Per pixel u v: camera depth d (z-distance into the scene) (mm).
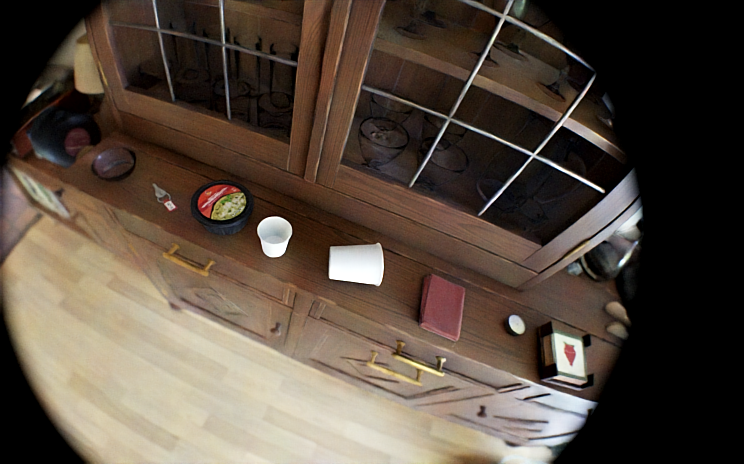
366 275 486
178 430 1028
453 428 1177
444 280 551
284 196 628
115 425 989
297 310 683
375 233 608
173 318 1274
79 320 1186
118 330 1198
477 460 1105
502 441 1160
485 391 669
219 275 688
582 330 549
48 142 699
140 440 979
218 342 1249
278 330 808
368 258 483
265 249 519
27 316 1135
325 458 1055
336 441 1096
